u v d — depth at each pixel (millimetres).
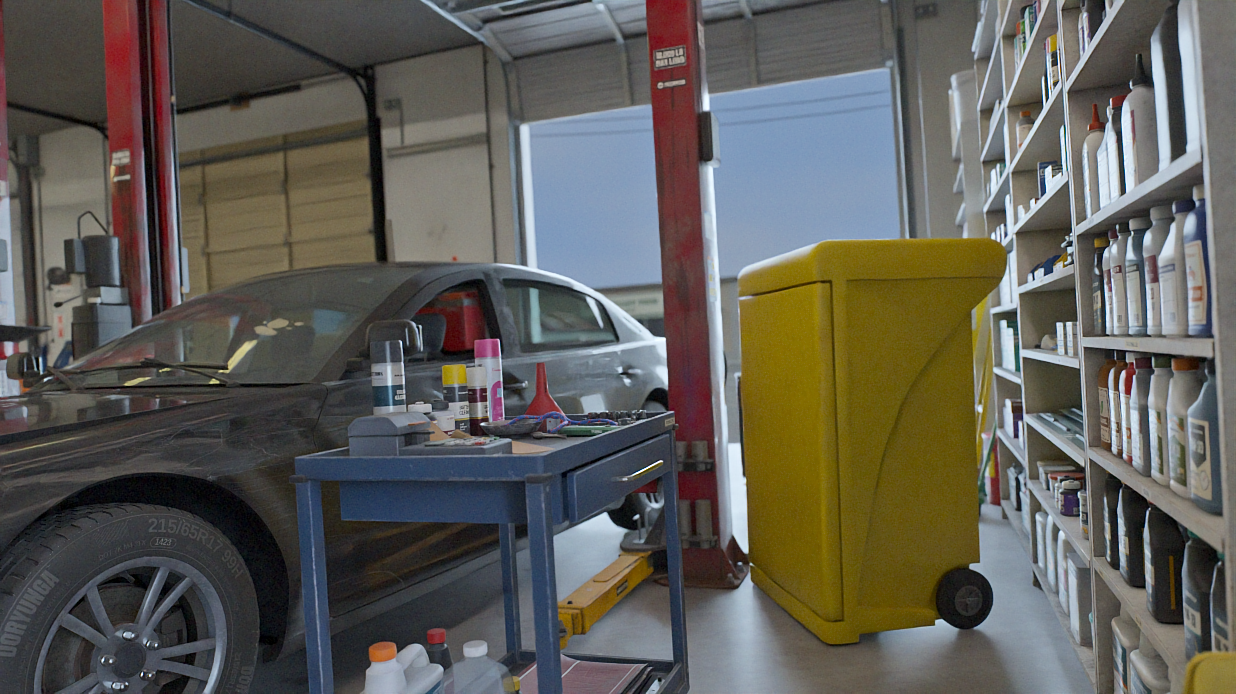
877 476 2737
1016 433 3892
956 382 2787
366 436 1513
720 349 3671
